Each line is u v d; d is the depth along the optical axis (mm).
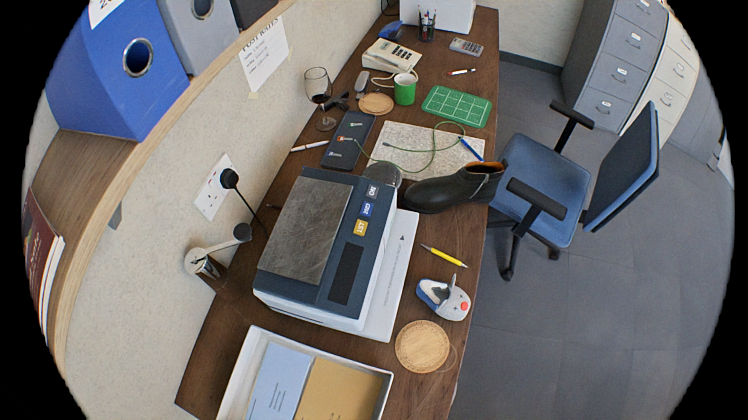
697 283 1350
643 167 710
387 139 1036
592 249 1577
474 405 1220
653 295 1383
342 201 700
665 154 1957
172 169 557
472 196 846
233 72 658
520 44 2346
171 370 619
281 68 851
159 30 191
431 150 999
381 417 620
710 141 1632
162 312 585
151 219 525
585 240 1609
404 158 991
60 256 161
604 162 1127
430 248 823
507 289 1499
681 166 1890
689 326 1209
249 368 677
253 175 864
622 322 1335
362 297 619
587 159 1922
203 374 666
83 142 231
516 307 1447
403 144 1022
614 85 1730
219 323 740
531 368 1283
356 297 616
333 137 1040
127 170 210
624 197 808
